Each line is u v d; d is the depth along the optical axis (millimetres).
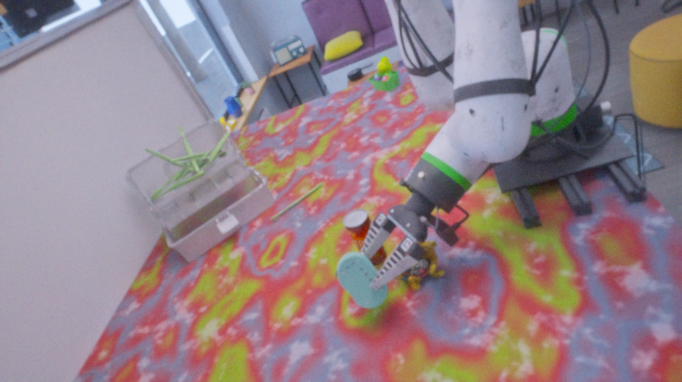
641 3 3318
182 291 1172
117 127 1447
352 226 888
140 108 1581
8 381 932
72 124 1282
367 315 850
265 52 4199
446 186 750
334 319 877
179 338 1026
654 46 2026
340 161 1380
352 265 789
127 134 1481
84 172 1272
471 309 766
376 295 790
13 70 1157
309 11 3882
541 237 826
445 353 721
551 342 664
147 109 1615
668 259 691
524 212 851
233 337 954
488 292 779
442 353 723
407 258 742
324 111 1760
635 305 656
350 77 3215
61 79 1293
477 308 763
